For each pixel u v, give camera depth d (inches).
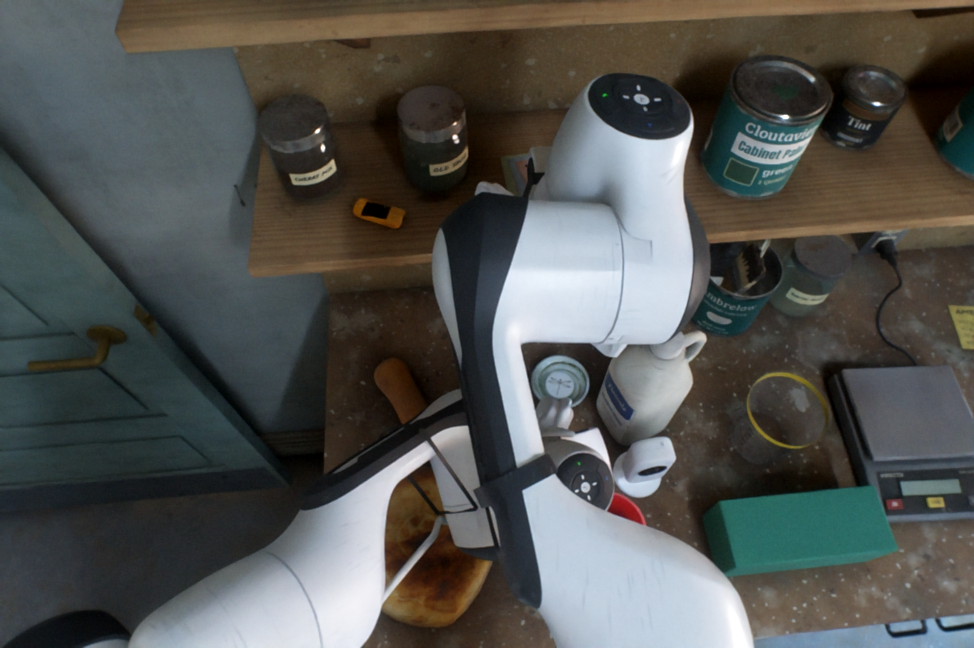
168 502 74.14
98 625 18.84
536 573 13.96
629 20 19.48
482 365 15.13
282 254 28.79
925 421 39.20
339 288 45.94
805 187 30.89
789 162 28.61
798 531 34.80
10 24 28.56
